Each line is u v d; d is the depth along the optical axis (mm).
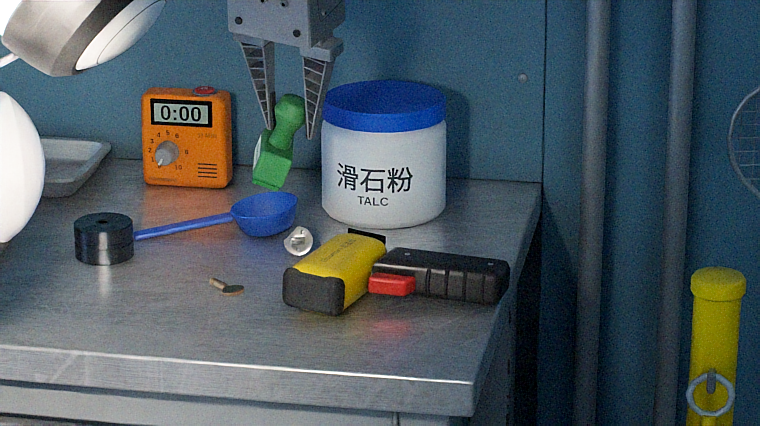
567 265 1992
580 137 1948
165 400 1625
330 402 1577
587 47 1873
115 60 2003
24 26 1060
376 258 1700
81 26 1053
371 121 1817
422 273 1684
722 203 1944
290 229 1852
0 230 1357
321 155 1998
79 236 1767
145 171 1957
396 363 1581
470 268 1680
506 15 1921
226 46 1978
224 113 1927
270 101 1674
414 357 1592
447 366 1576
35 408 1648
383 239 1726
